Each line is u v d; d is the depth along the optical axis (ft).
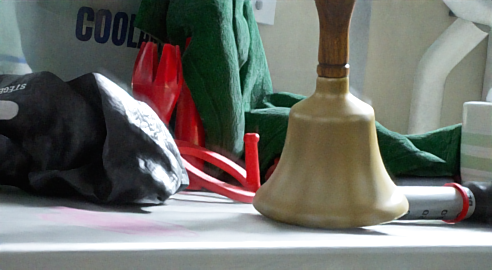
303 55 4.930
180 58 2.529
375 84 5.287
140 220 1.864
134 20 2.622
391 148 2.855
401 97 5.430
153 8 2.647
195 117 2.592
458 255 2.150
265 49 4.766
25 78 2.128
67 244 1.529
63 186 2.085
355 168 2.110
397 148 2.849
